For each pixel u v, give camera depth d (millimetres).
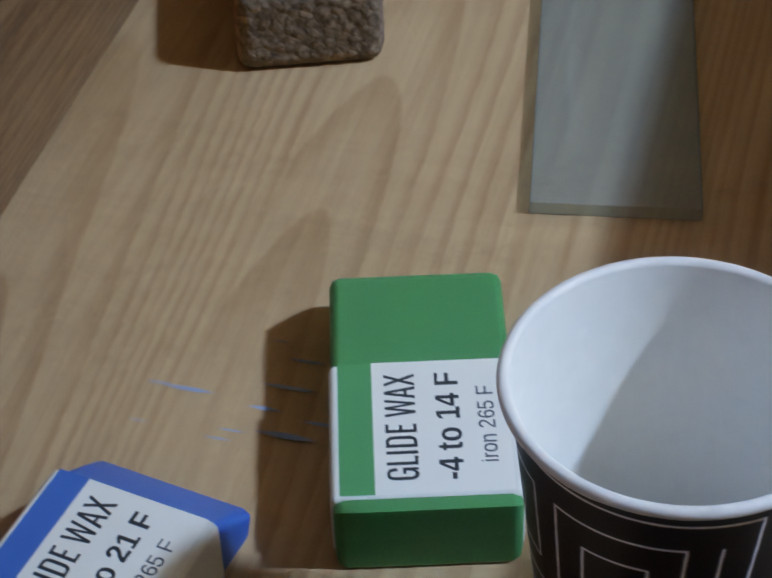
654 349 482
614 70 714
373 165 675
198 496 555
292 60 711
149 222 655
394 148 682
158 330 618
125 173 673
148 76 712
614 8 742
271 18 697
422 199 663
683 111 697
